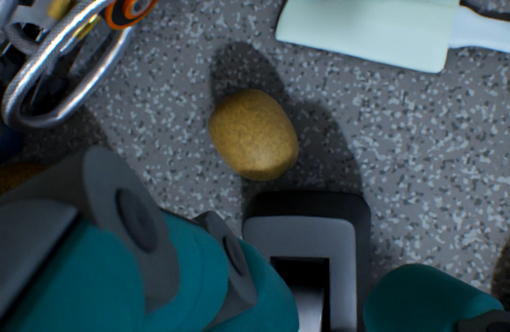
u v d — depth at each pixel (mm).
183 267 83
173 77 342
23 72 287
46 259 52
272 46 331
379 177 318
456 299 131
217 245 102
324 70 325
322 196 290
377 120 319
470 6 310
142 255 70
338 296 272
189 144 340
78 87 336
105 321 52
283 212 265
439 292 134
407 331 133
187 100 341
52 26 307
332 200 284
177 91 342
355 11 313
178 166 341
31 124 320
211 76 338
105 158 74
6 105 295
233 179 335
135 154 347
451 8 302
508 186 305
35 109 347
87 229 61
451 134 311
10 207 61
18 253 51
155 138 344
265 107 292
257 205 282
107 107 351
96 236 61
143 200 79
